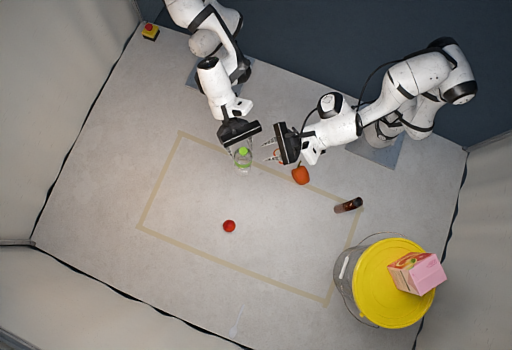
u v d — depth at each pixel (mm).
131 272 1461
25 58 1069
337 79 2544
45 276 1209
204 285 1451
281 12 2666
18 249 1362
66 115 1436
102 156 1567
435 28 2656
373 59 2584
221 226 1504
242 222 1507
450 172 1554
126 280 1453
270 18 2653
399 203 1524
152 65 1662
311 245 1487
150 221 1507
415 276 942
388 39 2624
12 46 993
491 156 1376
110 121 1602
